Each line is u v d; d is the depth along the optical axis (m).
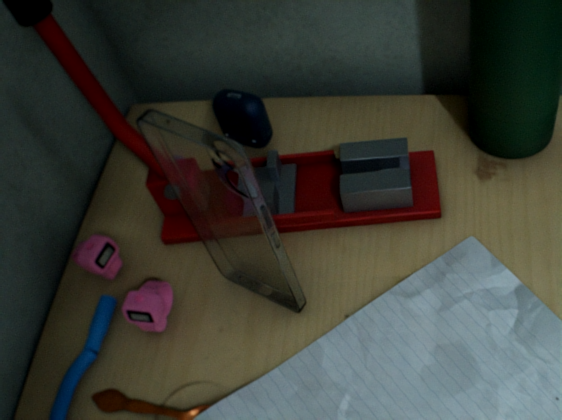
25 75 0.423
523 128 0.507
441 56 0.575
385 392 0.424
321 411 0.416
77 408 0.412
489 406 0.419
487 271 0.477
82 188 0.508
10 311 0.414
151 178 0.460
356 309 0.459
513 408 0.419
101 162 0.537
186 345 0.441
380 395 0.422
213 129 0.558
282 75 0.588
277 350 0.440
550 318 0.456
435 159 0.540
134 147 0.430
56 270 0.471
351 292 0.467
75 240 0.498
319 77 0.592
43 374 0.425
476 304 0.461
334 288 0.469
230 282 0.470
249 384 0.421
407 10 0.531
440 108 0.574
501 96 0.480
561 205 0.515
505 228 0.501
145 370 0.429
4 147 0.404
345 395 0.422
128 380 0.425
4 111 0.402
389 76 0.594
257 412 0.410
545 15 0.417
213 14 0.524
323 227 0.495
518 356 0.440
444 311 0.458
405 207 0.498
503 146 0.526
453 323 0.452
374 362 0.435
